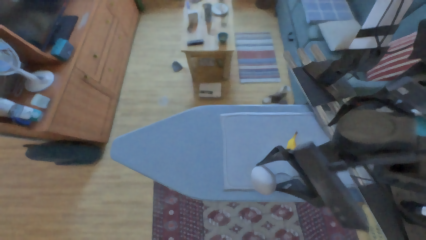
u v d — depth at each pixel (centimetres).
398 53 89.0
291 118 46.7
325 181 16.1
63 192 122.2
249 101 148.2
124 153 43.9
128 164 42.8
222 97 150.2
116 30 142.8
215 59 148.3
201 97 149.1
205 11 115.4
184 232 110.9
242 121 46.6
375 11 30.7
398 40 92.8
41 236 111.9
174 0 202.8
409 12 97.6
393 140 14.6
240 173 41.4
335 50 110.8
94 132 116.9
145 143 44.8
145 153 43.8
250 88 153.3
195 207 116.4
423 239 32.7
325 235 108.9
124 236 111.1
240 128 45.9
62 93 91.7
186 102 148.9
